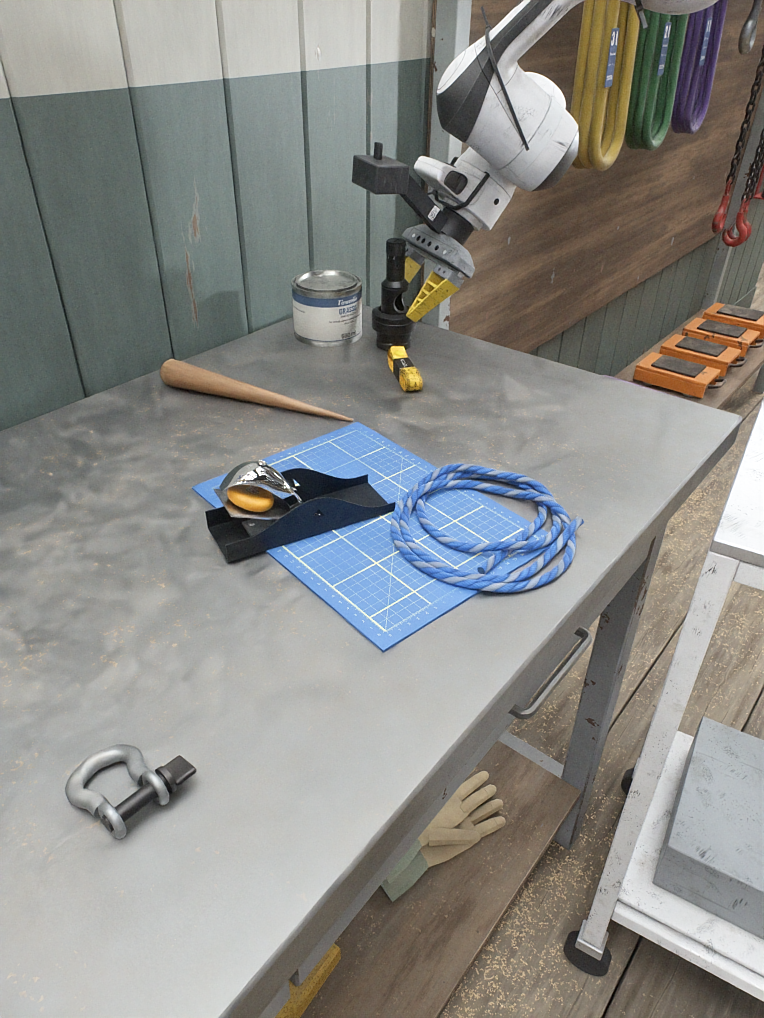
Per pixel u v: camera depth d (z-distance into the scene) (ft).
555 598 2.091
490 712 1.794
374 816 1.540
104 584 2.118
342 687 1.818
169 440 2.783
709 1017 3.854
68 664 1.871
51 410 3.038
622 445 2.792
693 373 7.571
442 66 3.930
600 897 3.602
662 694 2.796
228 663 1.878
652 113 5.360
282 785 1.597
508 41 2.684
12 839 1.496
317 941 1.449
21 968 1.307
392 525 2.308
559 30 4.773
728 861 3.412
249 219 3.471
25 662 1.876
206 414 2.953
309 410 2.941
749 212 10.088
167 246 3.180
